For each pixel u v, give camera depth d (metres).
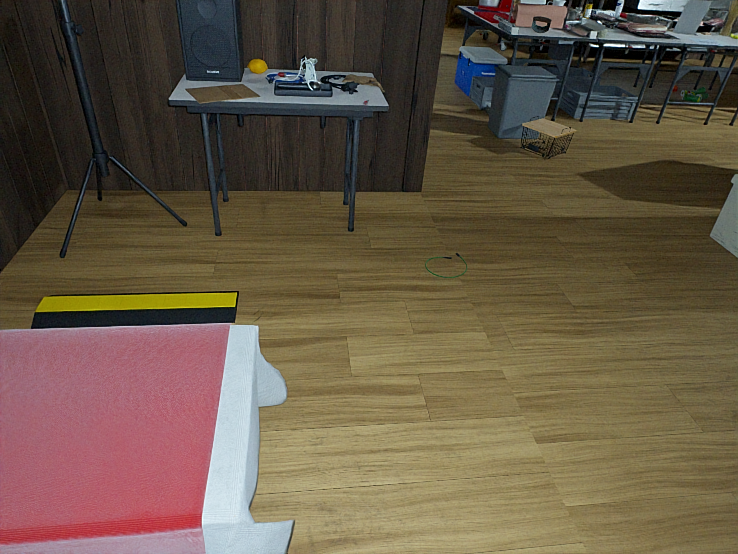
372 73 2.862
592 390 1.977
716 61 7.819
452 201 3.247
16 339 1.297
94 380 1.212
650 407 1.925
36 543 0.908
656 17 5.260
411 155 3.163
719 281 2.682
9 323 2.065
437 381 1.961
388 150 3.136
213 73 2.480
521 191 3.442
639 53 7.663
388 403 1.855
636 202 3.421
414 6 2.690
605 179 3.710
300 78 2.611
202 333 1.361
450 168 3.685
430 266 2.615
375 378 1.952
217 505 0.978
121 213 2.845
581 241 2.934
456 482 1.611
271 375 1.572
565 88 5.037
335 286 2.419
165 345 1.318
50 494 0.972
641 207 3.362
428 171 3.614
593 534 1.501
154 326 1.374
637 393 1.980
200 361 1.283
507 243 2.859
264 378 1.553
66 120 2.801
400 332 2.180
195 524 0.946
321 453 1.664
